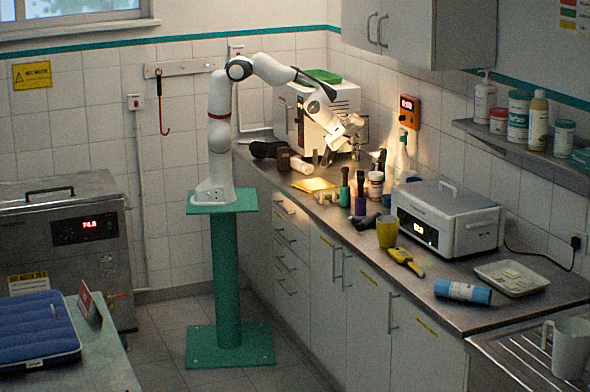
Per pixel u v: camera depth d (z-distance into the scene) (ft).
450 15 9.757
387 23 10.738
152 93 14.122
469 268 9.458
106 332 8.287
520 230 10.238
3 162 13.439
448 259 9.711
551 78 9.258
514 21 9.753
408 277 9.265
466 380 8.270
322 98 12.168
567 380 7.134
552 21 9.063
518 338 7.936
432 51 9.815
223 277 13.107
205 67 14.306
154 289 15.251
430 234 9.852
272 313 14.823
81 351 7.901
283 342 13.838
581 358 7.024
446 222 9.501
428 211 9.840
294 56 14.943
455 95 11.254
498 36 10.123
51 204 12.105
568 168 8.136
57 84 13.419
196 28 14.101
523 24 9.593
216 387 12.485
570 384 7.055
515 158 10.136
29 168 13.652
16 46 12.974
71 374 7.477
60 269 12.476
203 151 14.815
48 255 12.332
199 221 15.197
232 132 14.923
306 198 11.904
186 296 15.564
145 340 13.917
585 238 8.987
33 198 12.277
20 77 13.118
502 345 7.807
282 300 13.532
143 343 13.815
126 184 14.432
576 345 6.964
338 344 11.475
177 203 14.920
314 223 11.710
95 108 13.804
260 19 14.503
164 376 12.790
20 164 13.568
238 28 14.396
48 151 13.699
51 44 13.200
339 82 13.733
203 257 15.448
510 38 9.890
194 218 15.139
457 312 8.407
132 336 14.050
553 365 7.203
